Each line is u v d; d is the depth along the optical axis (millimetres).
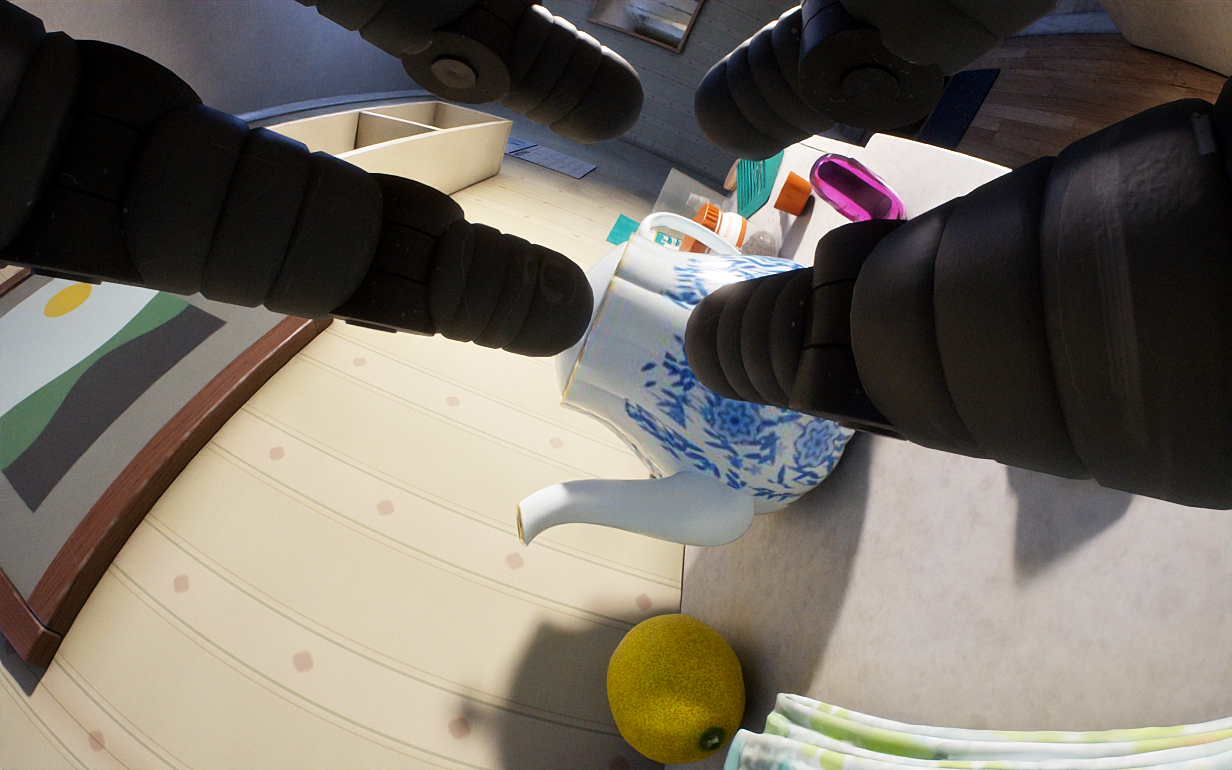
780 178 513
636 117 55
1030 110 664
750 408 156
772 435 155
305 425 295
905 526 137
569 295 51
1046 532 79
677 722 147
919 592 117
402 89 1346
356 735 171
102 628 120
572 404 196
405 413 347
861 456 180
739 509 173
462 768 183
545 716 224
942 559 114
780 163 532
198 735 122
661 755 148
